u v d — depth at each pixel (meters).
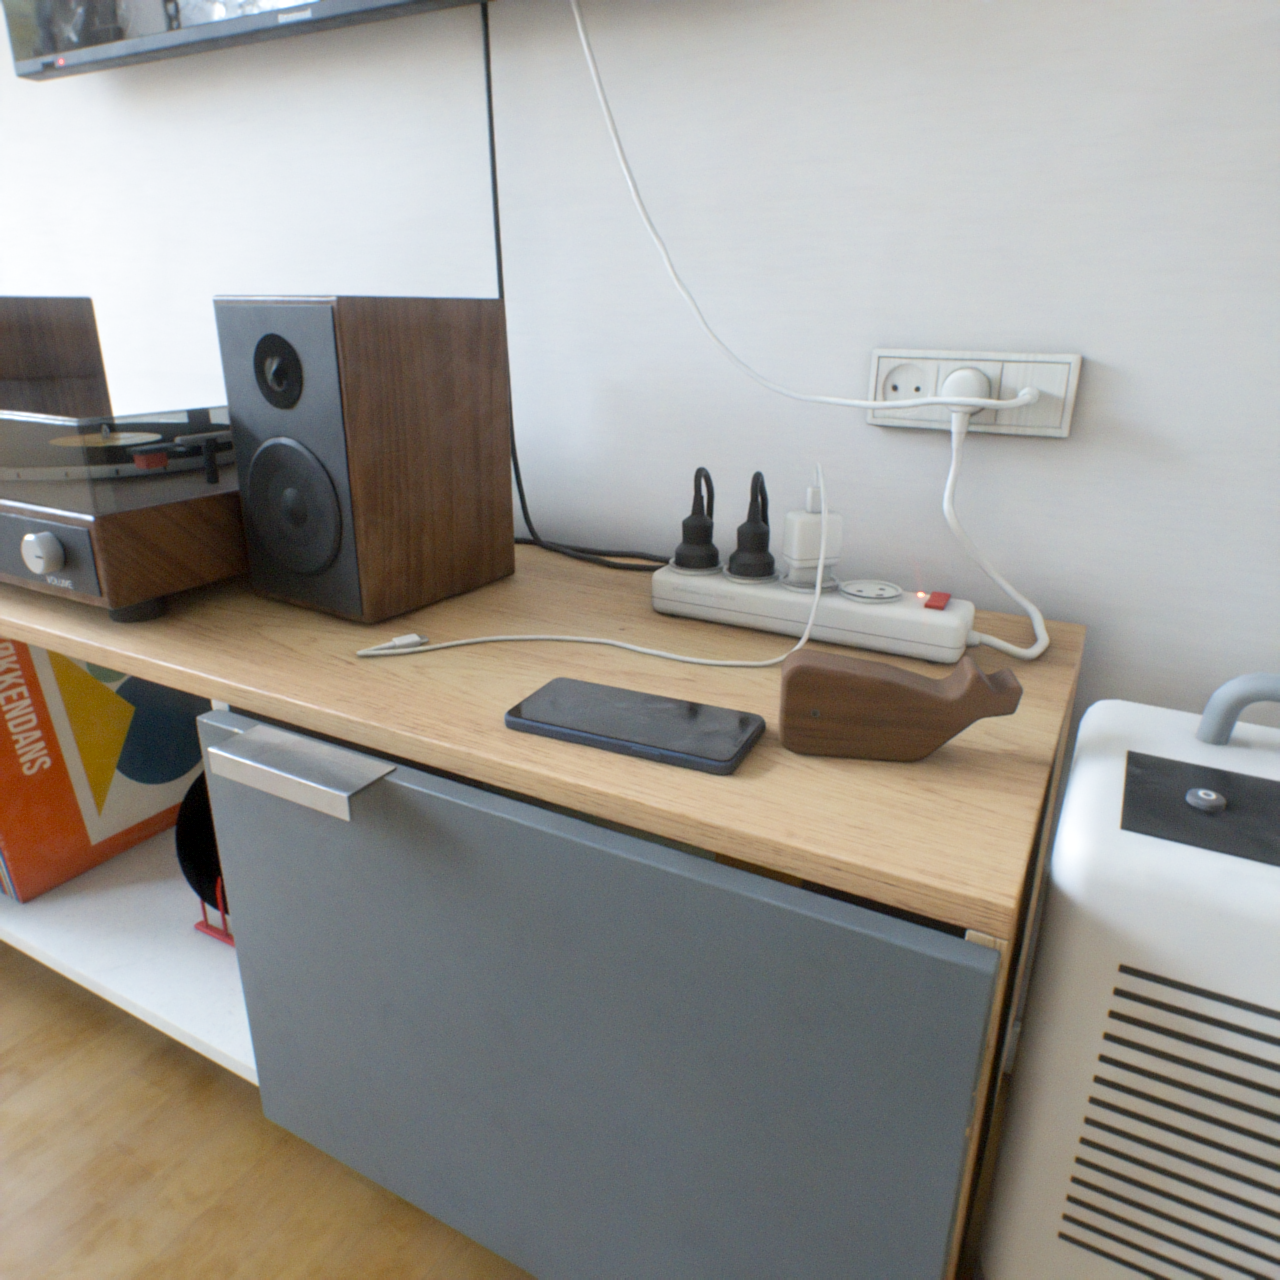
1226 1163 0.417
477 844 0.518
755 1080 0.468
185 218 1.138
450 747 0.535
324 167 1.012
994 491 0.772
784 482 0.860
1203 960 0.396
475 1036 0.571
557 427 0.964
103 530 0.675
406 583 0.744
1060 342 0.717
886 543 0.830
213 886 0.908
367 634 0.713
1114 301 0.691
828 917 0.420
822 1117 0.454
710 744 0.519
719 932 0.451
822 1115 0.454
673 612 0.754
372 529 0.703
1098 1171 0.449
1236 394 0.672
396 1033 0.612
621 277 0.879
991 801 0.479
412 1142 0.642
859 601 0.678
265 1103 0.729
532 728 0.547
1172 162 0.650
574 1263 0.591
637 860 0.464
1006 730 0.560
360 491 0.686
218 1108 0.868
